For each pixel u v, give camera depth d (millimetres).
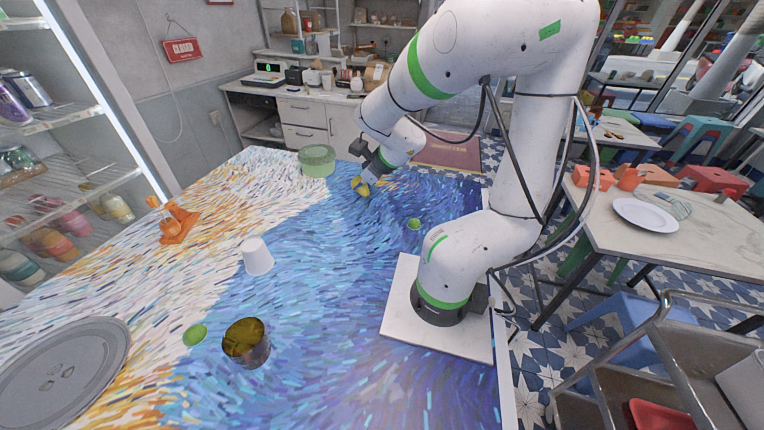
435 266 526
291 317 646
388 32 3240
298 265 771
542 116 462
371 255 811
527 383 1276
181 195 1012
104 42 1308
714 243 1043
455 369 568
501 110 3447
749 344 697
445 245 506
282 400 513
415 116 3790
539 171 509
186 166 1856
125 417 484
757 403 541
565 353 1393
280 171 1175
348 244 843
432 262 528
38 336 590
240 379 539
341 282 730
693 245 1030
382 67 1891
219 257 783
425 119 4060
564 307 1606
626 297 1164
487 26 312
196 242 827
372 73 1905
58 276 713
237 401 509
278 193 1045
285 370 554
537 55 368
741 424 561
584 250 1630
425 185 1128
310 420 491
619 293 1186
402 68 456
